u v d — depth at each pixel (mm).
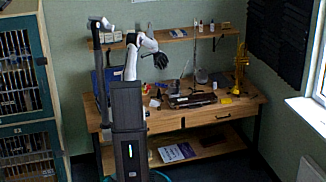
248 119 3790
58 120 2858
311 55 2615
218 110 3111
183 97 3151
